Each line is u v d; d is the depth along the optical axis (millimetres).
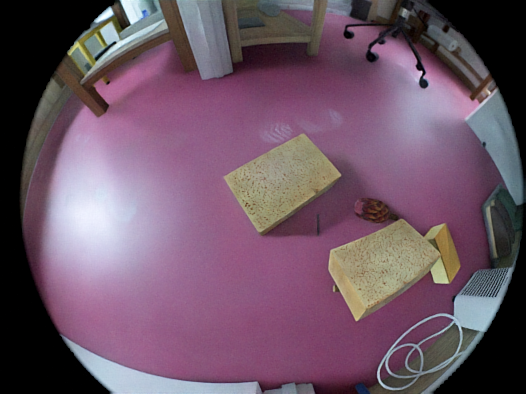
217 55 427
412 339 246
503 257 237
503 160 366
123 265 312
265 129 431
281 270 324
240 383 222
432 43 1020
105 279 294
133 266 314
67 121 568
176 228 348
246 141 418
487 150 472
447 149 442
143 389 136
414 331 254
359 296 201
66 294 245
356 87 512
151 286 302
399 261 226
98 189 379
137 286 299
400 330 262
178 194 374
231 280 317
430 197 374
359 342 264
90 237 328
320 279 317
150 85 542
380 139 431
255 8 694
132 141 434
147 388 145
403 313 278
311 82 507
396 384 167
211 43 375
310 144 336
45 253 278
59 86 540
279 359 258
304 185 307
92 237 329
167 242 337
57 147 484
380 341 258
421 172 400
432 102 546
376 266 234
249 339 275
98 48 739
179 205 365
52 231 318
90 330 222
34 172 443
